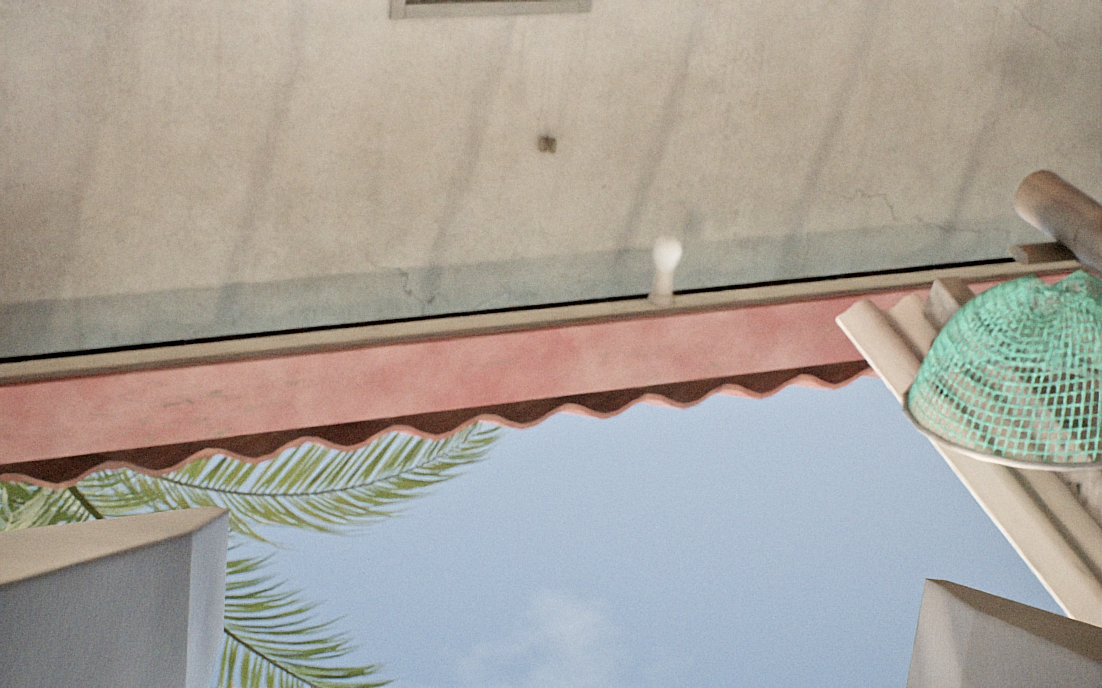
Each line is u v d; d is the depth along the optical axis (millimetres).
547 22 5696
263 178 5515
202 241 5512
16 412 4082
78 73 5175
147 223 5422
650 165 6038
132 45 5206
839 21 6121
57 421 4129
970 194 6621
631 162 6005
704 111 6043
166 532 126
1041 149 6674
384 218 5725
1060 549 2339
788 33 6060
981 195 6643
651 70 5906
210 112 5372
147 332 5552
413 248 5804
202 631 137
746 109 6105
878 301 4944
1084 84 6640
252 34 5334
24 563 106
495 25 5630
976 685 128
